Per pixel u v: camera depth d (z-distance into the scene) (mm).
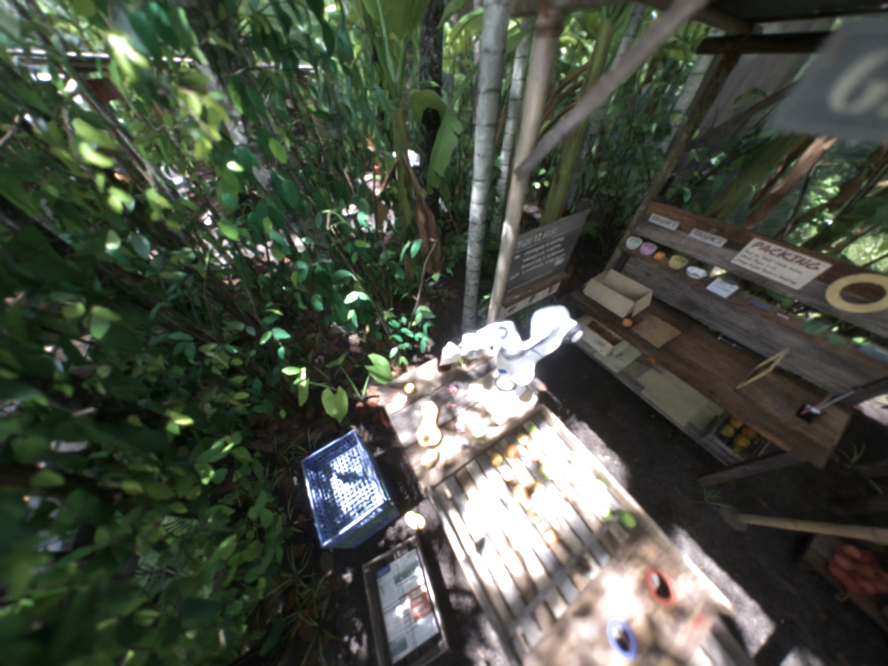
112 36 712
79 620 636
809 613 1456
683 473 1947
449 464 1307
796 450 1342
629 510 1164
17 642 567
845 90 461
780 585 1534
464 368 1698
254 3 1378
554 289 2136
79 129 812
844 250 3178
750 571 1578
